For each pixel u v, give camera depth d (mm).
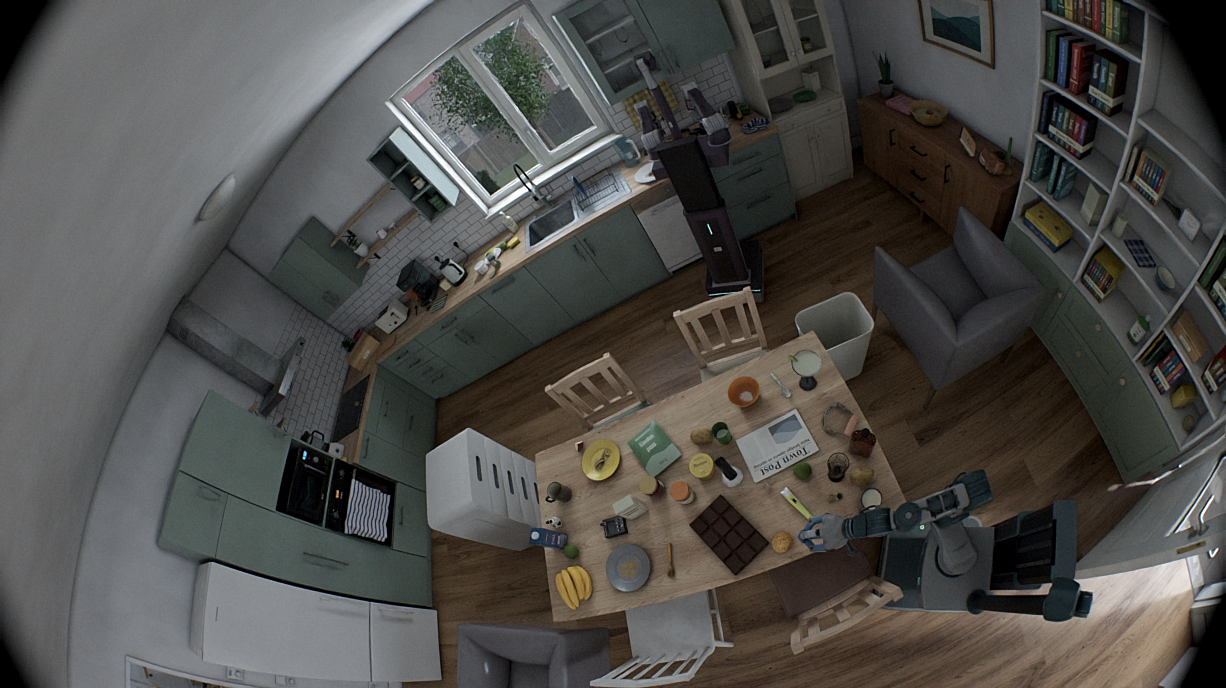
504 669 1625
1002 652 860
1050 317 1229
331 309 3024
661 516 1510
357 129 2215
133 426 1357
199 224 1238
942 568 860
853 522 827
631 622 1579
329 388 3274
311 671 1445
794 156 2583
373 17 1125
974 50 1059
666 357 2843
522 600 2366
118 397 1084
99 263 420
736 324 2682
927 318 1367
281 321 2973
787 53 1927
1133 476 641
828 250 2576
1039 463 1181
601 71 2032
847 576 1245
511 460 2438
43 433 294
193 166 725
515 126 2621
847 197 2711
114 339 753
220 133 757
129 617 800
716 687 1553
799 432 1392
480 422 3490
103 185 290
